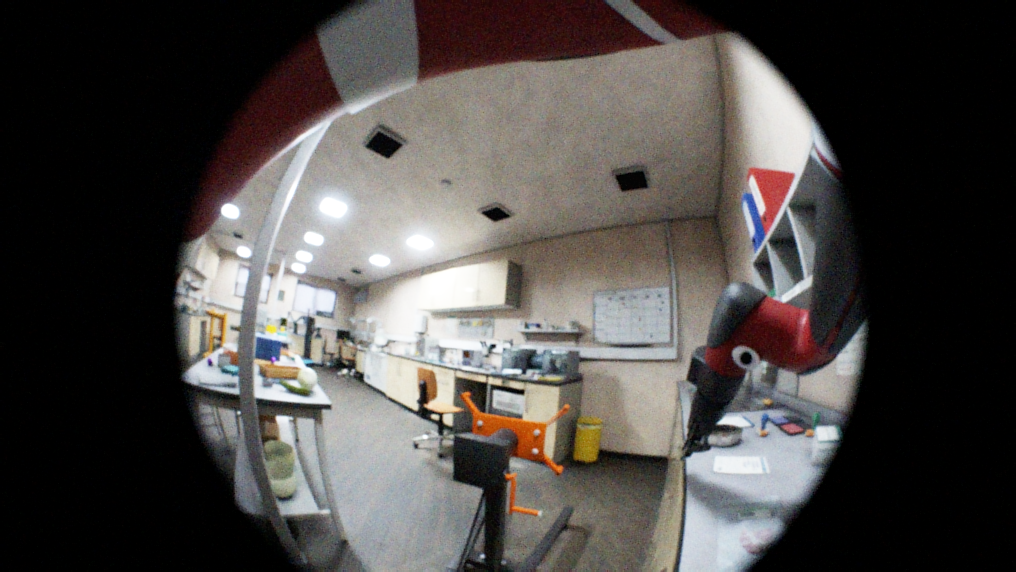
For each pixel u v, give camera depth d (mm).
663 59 725
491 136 1629
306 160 619
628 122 1321
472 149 1778
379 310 6002
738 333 240
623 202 2346
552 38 71
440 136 1604
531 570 649
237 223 2200
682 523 226
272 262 4585
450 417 3000
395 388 3872
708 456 431
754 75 336
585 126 1447
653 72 847
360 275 5870
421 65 62
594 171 1946
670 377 2227
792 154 389
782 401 652
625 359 2549
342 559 479
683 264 2342
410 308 5053
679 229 2410
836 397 244
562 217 2826
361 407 3185
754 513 149
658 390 2271
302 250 3905
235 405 420
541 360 2752
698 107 972
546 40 72
